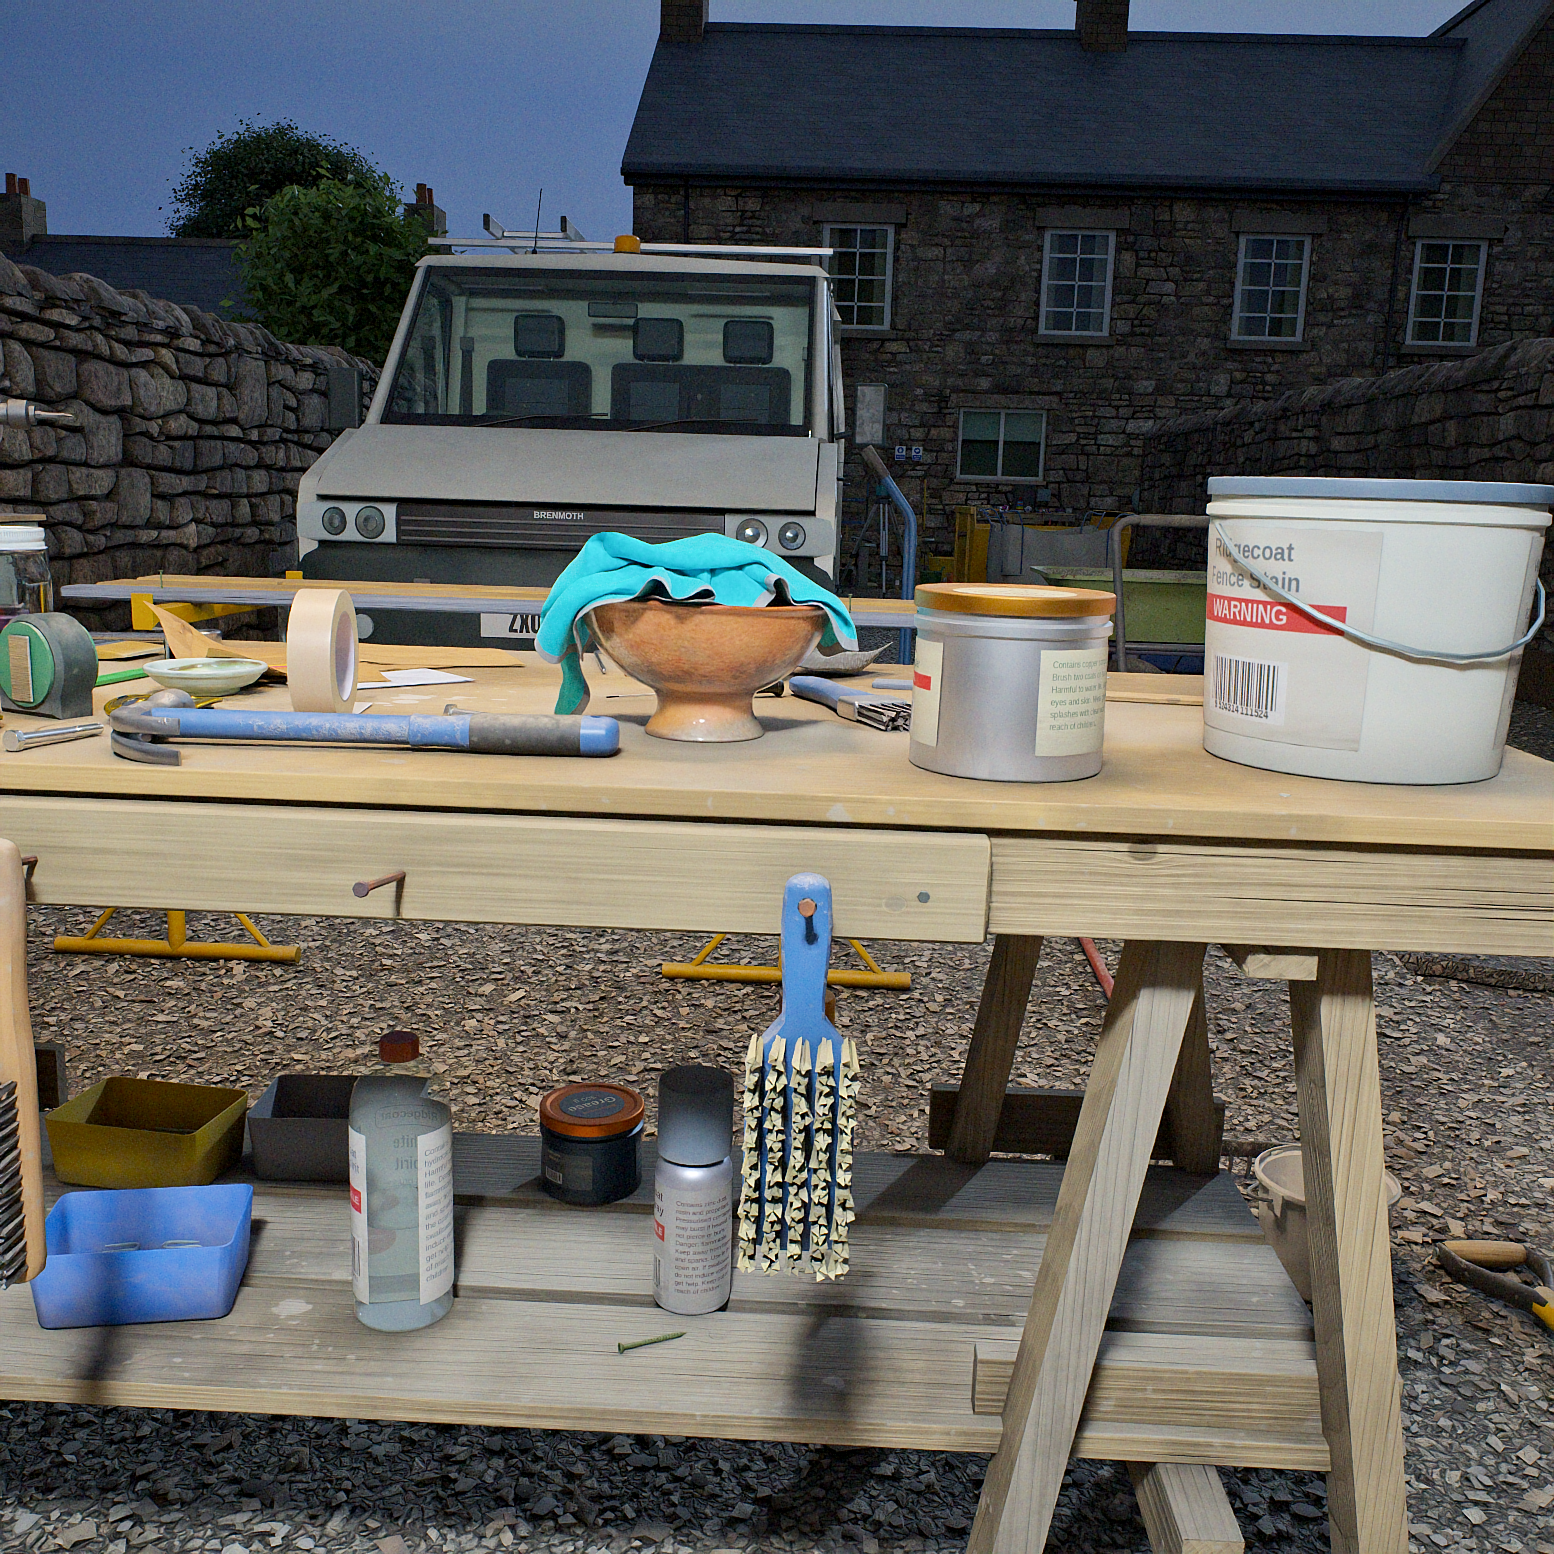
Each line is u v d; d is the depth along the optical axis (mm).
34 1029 2565
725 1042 2592
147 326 6455
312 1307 1218
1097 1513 1426
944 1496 1440
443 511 5100
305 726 959
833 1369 1155
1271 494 964
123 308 6174
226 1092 1478
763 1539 1374
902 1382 1141
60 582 5788
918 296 21096
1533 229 20595
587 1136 1389
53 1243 1219
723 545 1017
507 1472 1458
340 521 5166
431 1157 1168
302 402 8351
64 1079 1641
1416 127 21597
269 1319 1199
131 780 896
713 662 996
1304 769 982
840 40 24047
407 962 2984
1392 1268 1906
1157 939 899
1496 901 885
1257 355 21073
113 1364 1132
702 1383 1131
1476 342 20968
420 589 3295
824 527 5146
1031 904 898
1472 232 20578
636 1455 1481
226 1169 1450
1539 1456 1522
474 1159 1493
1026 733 924
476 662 1434
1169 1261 1336
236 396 7420
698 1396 1115
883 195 20853
